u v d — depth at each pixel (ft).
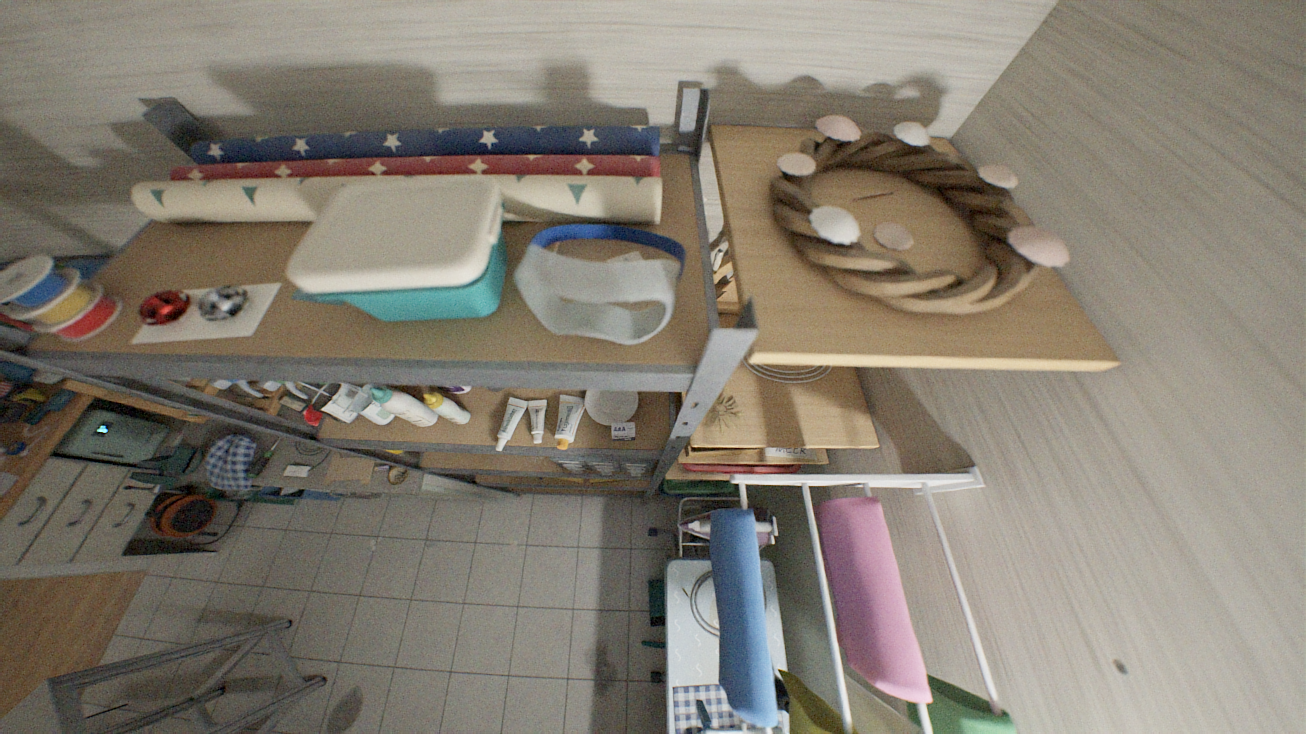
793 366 2.173
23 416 3.719
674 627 2.832
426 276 0.790
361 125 1.498
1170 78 0.794
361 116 1.462
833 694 2.256
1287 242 0.627
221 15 1.115
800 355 0.894
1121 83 0.895
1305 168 0.601
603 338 1.028
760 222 1.151
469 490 4.542
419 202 0.936
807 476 1.359
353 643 4.889
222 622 4.942
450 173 1.278
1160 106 0.817
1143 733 0.801
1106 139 0.937
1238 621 0.670
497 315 1.068
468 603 5.201
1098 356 0.899
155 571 5.245
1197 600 0.737
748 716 1.020
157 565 5.291
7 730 2.425
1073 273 1.033
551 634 5.024
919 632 1.590
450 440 2.147
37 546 3.481
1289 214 0.624
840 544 1.381
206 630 4.879
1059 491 1.057
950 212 1.205
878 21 1.134
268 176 1.276
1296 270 0.617
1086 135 0.986
